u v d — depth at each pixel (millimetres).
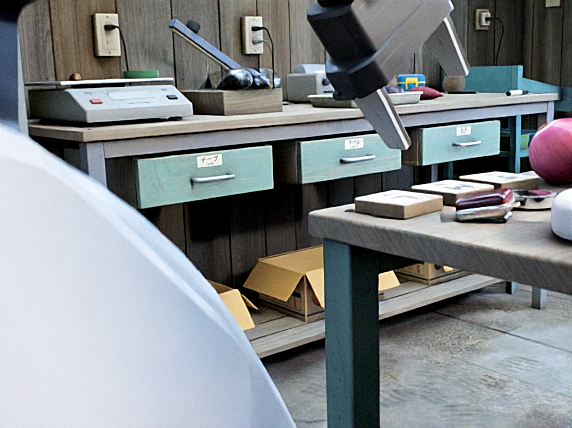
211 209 2557
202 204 2531
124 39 2275
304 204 2814
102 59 2243
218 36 2483
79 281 132
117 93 1789
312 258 2592
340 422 753
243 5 2526
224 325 188
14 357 118
